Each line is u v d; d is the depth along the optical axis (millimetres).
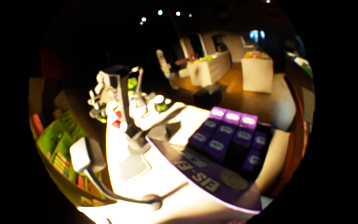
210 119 316
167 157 133
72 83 2461
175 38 4708
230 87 2423
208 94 1754
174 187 214
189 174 98
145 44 7500
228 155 247
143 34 6708
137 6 2416
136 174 292
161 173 283
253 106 1394
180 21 4130
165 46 5767
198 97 1880
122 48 7431
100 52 5342
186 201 151
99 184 81
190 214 96
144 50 8266
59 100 1022
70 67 2812
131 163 355
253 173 92
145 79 9627
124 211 100
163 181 247
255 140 157
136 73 8905
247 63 1564
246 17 2210
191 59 5070
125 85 279
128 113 370
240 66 3761
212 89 1873
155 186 230
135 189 220
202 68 2779
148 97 1021
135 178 272
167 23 4322
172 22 4044
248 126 208
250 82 1730
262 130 208
